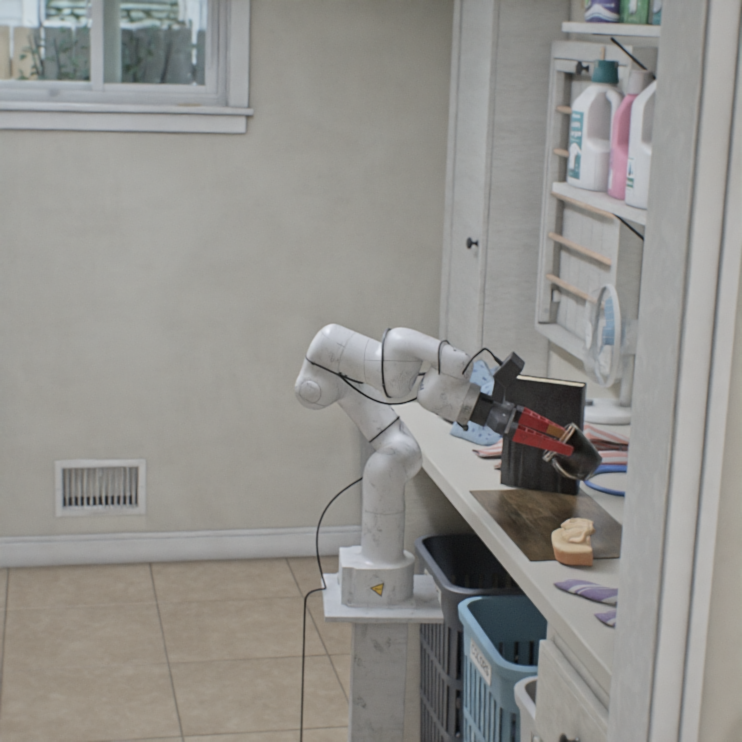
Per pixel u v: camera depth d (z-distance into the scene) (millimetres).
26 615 4675
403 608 2870
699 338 1742
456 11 4582
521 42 4247
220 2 4849
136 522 5128
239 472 5160
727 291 1728
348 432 5204
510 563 2646
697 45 1681
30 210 4829
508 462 3014
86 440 5031
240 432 5129
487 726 3114
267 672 4334
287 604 4833
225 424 5112
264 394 5116
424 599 2918
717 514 1790
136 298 4958
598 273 4030
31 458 5008
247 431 5133
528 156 4325
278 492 5203
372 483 2846
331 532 5270
